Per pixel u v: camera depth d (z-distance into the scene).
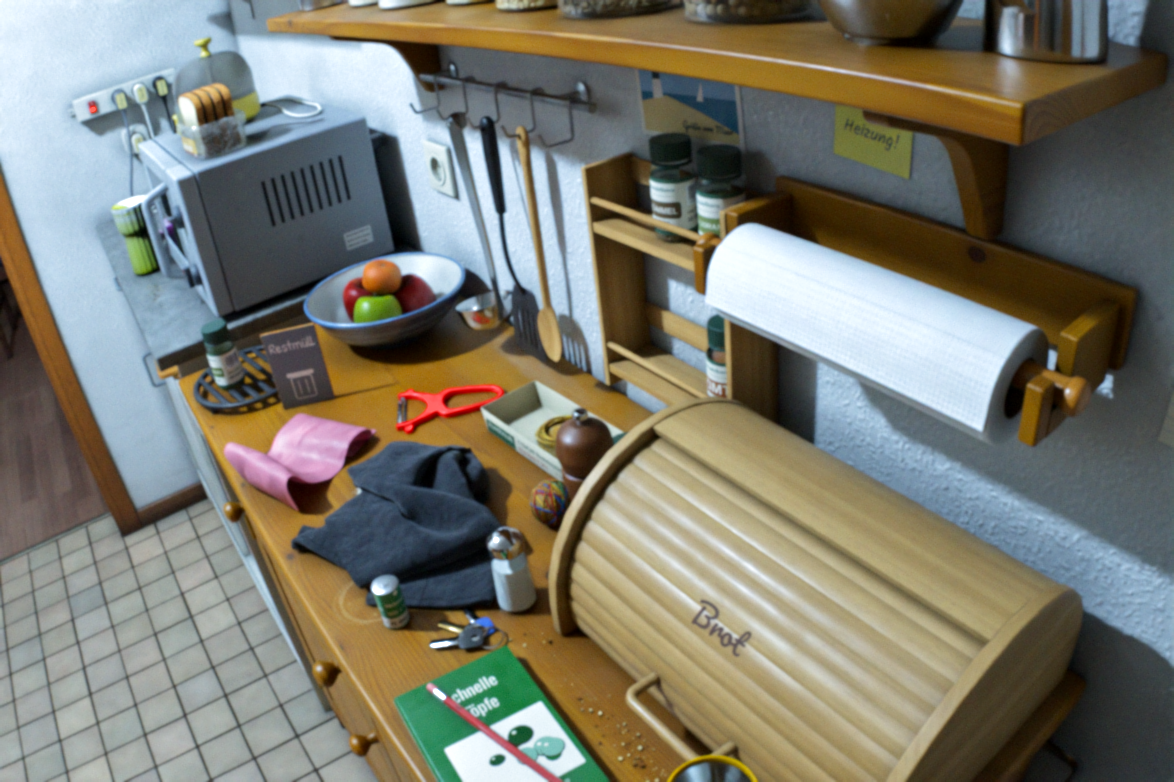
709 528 0.650
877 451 0.770
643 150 0.892
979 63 0.394
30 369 3.519
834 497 0.626
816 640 0.553
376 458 1.030
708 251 0.686
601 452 0.779
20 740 1.723
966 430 0.517
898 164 0.627
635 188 0.923
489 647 0.765
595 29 0.577
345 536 0.890
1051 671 0.591
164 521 2.433
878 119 0.454
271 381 1.263
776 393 0.855
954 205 0.600
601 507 0.721
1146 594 0.559
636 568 0.676
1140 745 0.598
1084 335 0.471
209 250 1.308
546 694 0.717
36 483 2.693
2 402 3.274
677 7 0.637
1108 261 0.507
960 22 0.502
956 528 0.605
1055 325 0.547
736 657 0.589
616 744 0.663
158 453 2.383
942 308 0.524
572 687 0.720
